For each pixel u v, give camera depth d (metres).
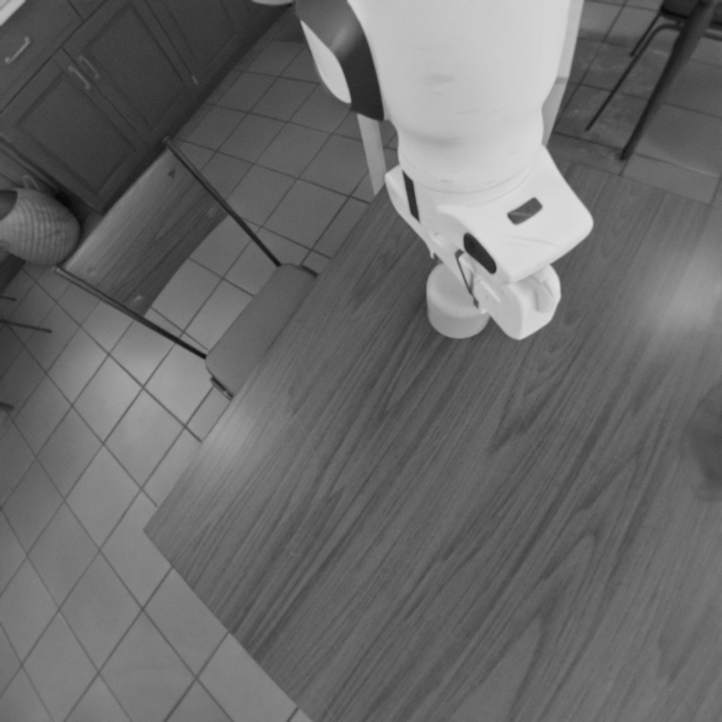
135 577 1.249
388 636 0.368
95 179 1.815
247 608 0.421
